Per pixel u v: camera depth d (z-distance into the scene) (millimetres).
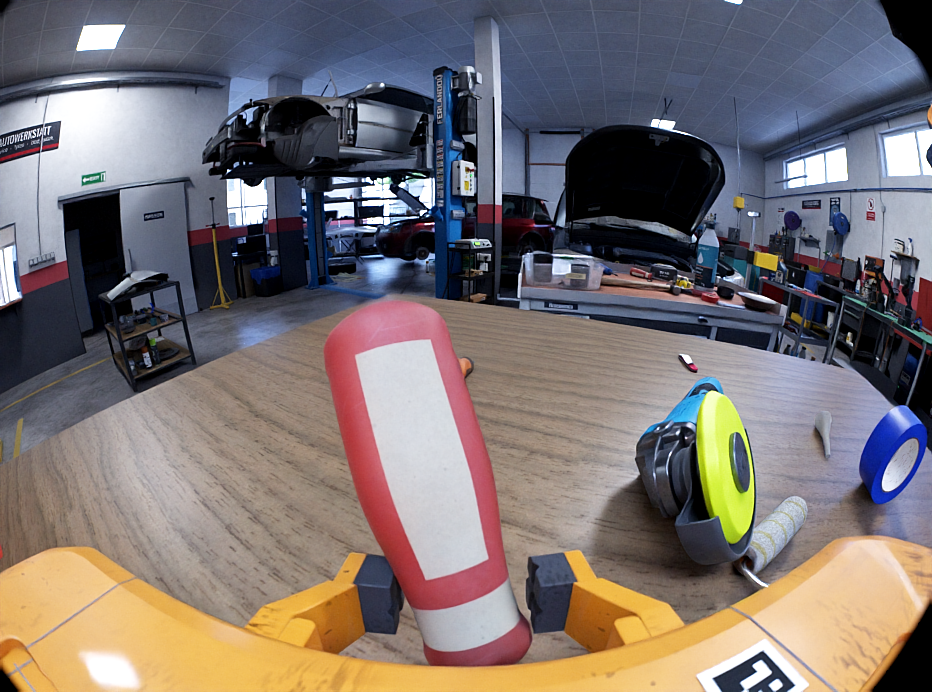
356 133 3187
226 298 4979
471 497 69
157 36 1854
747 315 776
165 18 1611
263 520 249
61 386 1943
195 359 2615
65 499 185
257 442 356
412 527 64
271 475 306
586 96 5543
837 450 236
